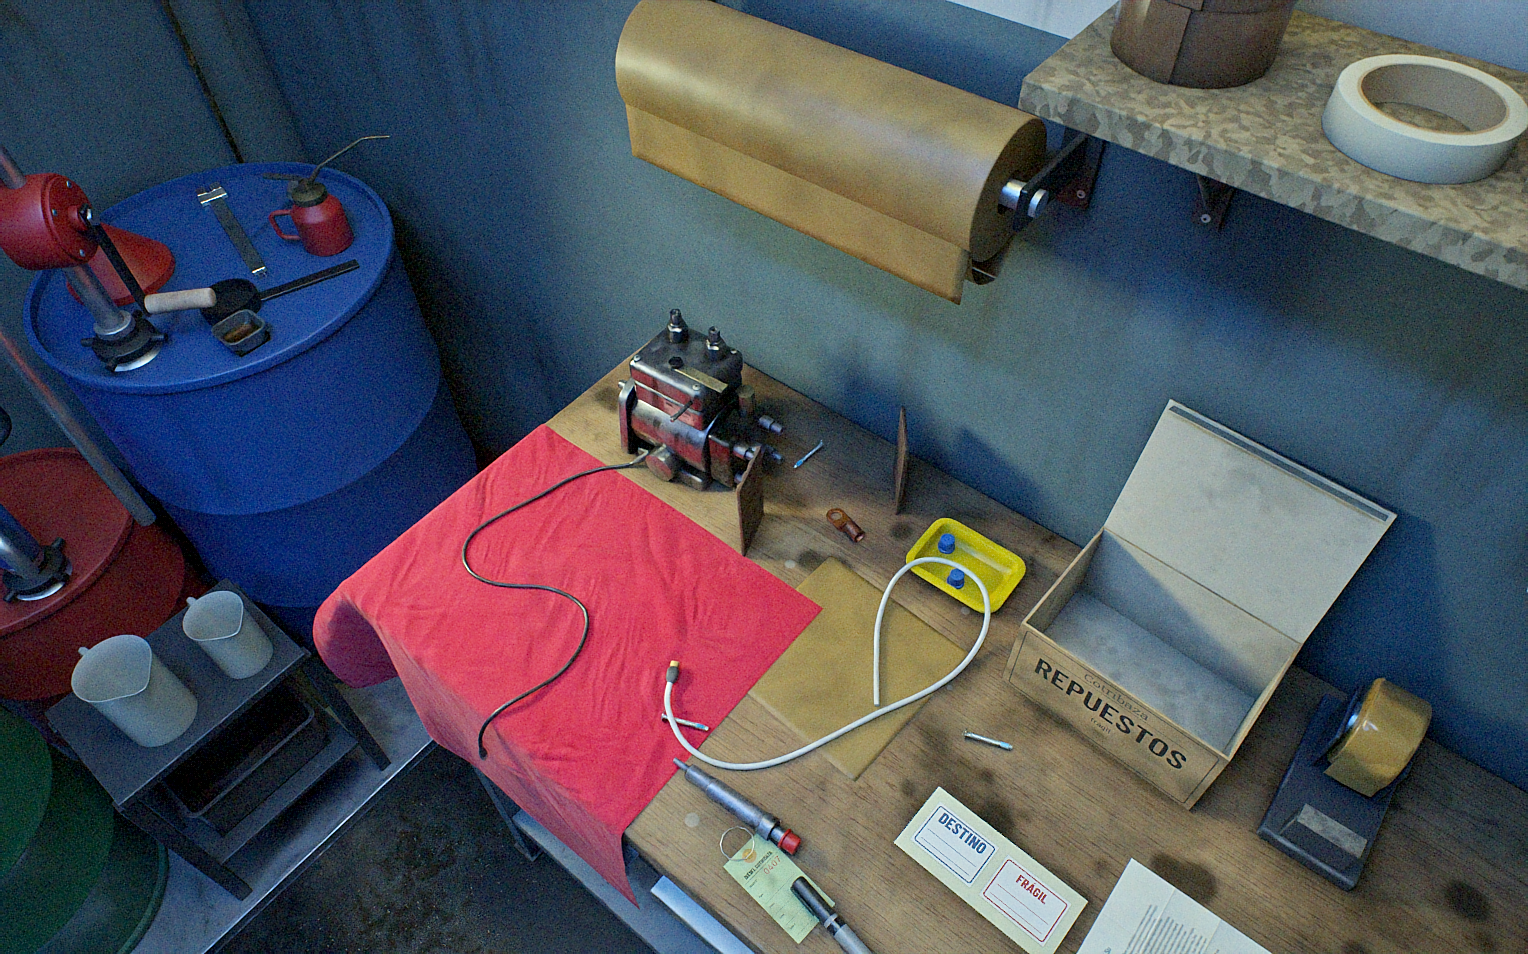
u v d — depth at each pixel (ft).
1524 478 2.567
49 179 4.126
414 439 5.732
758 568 3.819
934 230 2.692
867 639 3.607
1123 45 2.069
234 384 4.684
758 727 3.396
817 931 2.962
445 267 6.054
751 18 2.962
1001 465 3.877
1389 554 2.976
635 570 3.827
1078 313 3.178
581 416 4.368
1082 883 3.030
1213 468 3.123
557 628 3.667
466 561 3.858
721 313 4.466
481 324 6.230
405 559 3.885
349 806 6.209
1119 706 3.093
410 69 4.891
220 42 5.629
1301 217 2.526
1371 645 3.235
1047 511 3.868
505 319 5.959
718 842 3.144
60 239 4.115
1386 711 2.942
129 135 5.482
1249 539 3.119
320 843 5.975
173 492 5.278
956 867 3.067
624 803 3.225
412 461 5.775
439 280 6.231
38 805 4.909
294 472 5.203
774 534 3.925
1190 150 1.919
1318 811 2.945
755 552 3.872
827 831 3.158
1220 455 3.096
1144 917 2.959
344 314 4.862
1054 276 3.149
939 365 3.753
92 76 5.202
